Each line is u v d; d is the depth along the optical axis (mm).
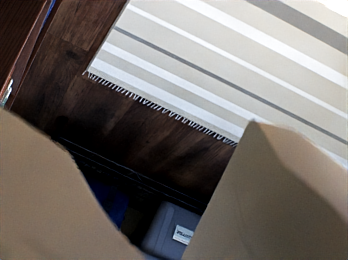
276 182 178
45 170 145
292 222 174
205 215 217
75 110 2591
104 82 2328
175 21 1881
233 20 1793
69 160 150
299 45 1791
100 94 2413
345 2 390
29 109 2723
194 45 1952
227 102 2166
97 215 135
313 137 2177
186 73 2096
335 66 1816
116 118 2536
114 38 2056
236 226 194
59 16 2059
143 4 1860
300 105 2041
